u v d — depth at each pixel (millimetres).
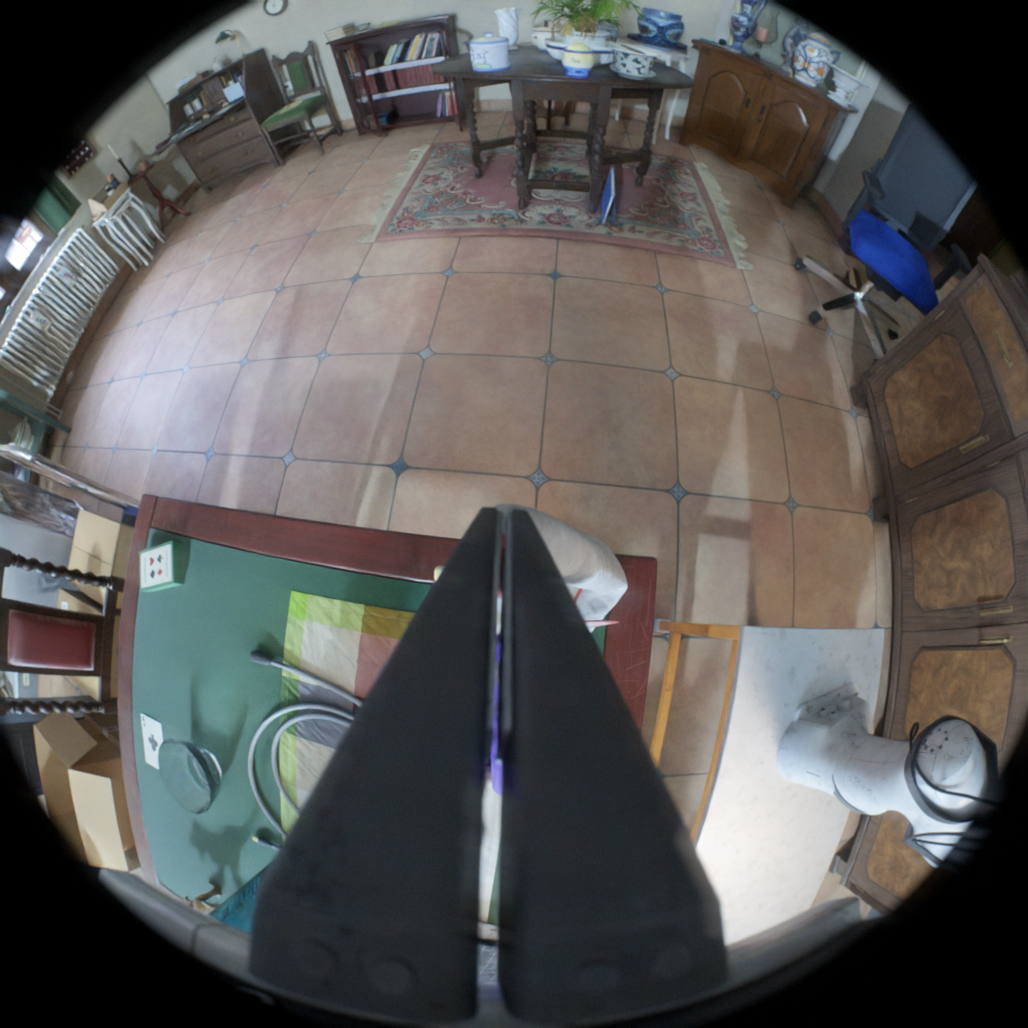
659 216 1551
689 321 1364
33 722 506
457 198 1635
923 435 836
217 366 1437
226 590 420
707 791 493
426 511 1197
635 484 1191
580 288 1424
